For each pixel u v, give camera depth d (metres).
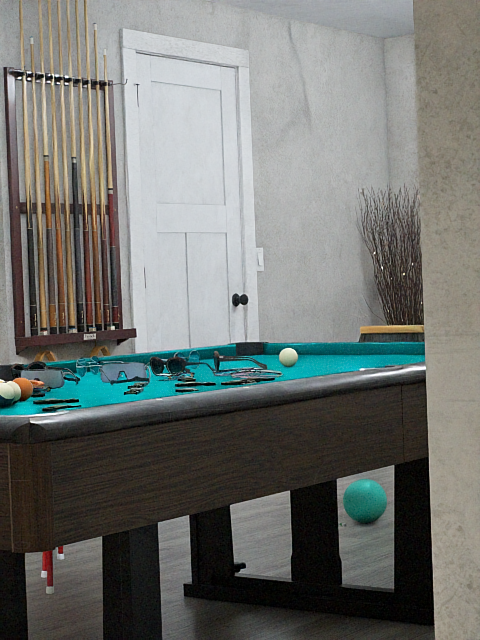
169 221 6.838
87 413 2.710
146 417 2.809
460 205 1.655
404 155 8.385
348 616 4.474
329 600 4.502
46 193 6.111
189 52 6.944
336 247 7.990
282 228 7.577
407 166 8.377
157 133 6.791
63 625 4.498
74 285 6.308
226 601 4.748
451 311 1.667
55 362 4.519
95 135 6.430
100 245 6.446
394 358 4.758
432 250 1.678
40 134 6.154
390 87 8.418
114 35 6.542
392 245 8.455
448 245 1.666
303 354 5.220
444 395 1.677
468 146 1.646
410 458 3.645
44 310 6.077
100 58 6.464
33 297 6.030
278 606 4.612
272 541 5.801
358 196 8.180
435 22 1.663
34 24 6.135
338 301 7.998
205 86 7.075
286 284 7.599
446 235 1.666
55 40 6.236
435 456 1.687
